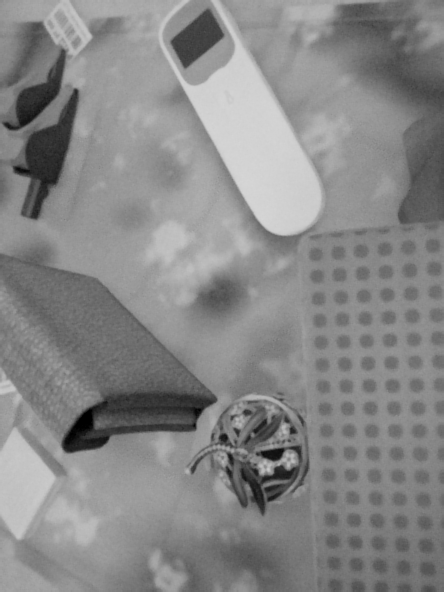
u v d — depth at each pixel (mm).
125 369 284
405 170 294
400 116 299
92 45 424
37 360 258
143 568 336
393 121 301
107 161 399
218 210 347
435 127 285
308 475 295
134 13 409
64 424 244
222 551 313
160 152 376
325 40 328
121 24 412
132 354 305
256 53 350
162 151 376
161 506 336
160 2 398
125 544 345
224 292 336
